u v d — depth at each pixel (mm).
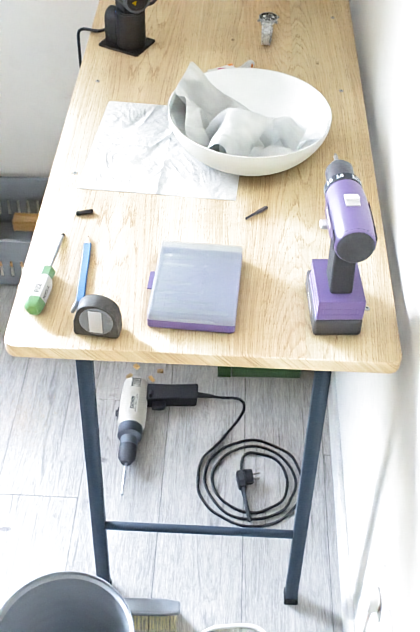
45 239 1530
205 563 1994
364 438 1794
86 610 1722
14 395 2326
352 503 1913
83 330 1363
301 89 1758
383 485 1569
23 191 2734
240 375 2377
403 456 1411
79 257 1499
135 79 1905
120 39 1974
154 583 1958
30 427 2253
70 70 2485
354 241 1211
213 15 2116
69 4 2352
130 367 2402
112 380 2368
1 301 2572
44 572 1972
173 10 2130
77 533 2042
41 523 2059
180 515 2080
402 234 1497
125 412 2210
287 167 1616
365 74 1997
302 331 1386
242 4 2159
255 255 1510
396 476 1459
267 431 2258
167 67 1943
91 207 1594
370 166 1697
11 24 2398
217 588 1952
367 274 1482
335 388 2257
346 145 1745
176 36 2041
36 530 2046
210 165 1622
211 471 2162
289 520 2076
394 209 1579
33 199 2754
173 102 1706
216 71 1770
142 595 1937
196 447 2219
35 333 1373
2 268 2638
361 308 1336
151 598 1869
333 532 2056
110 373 2385
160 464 2181
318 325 1362
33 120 2602
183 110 1735
